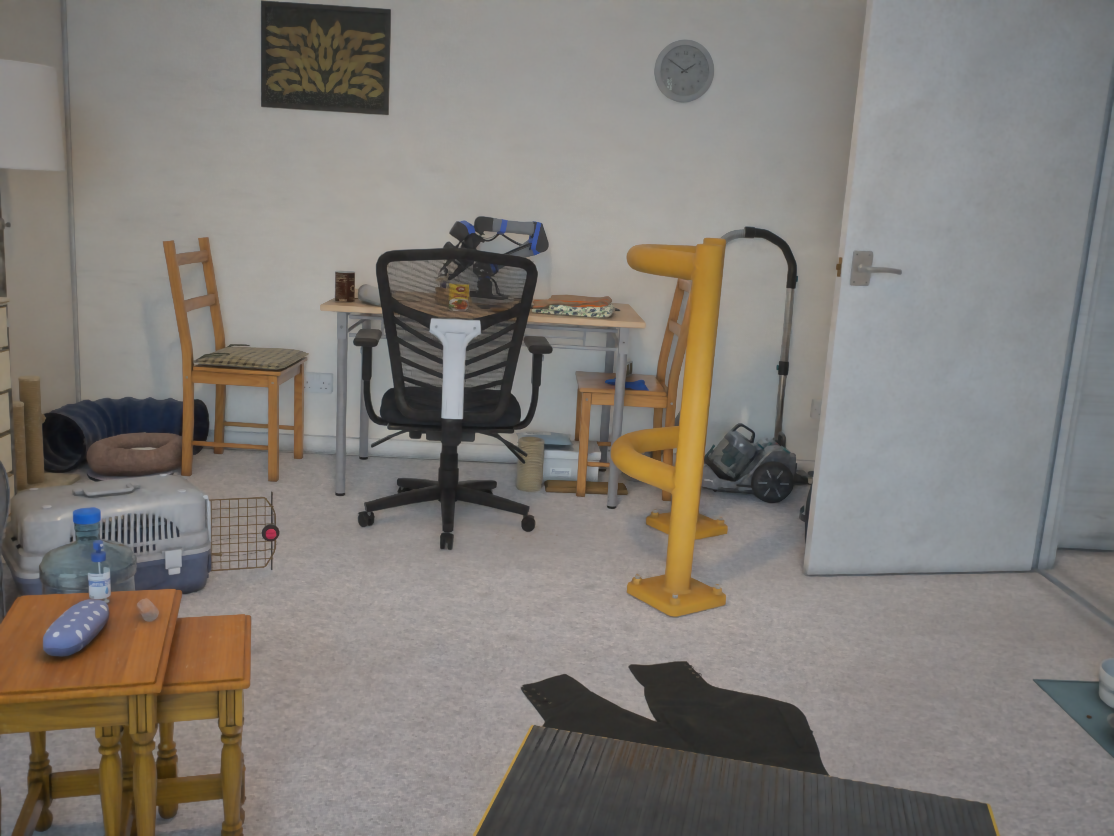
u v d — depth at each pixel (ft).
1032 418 11.217
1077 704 8.473
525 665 8.593
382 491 13.282
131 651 5.235
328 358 14.773
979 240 10.635
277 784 6.683
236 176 14.215
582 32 13.950
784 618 9.917
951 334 10.801
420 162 14.244
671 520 10.036
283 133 14.114
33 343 13.383
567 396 14.985
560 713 7.760
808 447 15.245
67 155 14.041
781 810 3.092
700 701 8.085
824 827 3.019
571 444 14.001
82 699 4.895
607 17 13.919
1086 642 9.776
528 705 7.920
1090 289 11.115
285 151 14.164
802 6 13.959
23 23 12.695
